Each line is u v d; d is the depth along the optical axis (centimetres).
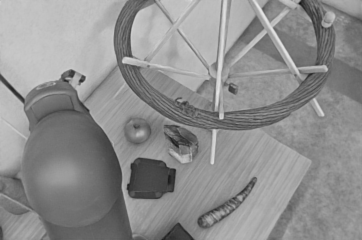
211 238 91.3
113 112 108.0
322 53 64.1
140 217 94.0
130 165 98.3
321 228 174.1
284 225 175.1
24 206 84.9
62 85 39.9
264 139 102.9
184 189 97.0
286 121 199.8
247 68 216.0
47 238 92.3
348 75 212.0
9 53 75.4
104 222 32.7
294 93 60.5
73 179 28.8
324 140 194.2
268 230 91.8
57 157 29.3
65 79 54.1
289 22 230.7
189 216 93.8
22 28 74.7
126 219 36.2
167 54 145.8
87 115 40.2
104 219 32.6
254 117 58.4
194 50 78.3
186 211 94.4
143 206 95.3
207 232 91.9
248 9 210.7
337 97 205.7
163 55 143.0
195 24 153.9
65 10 82.6
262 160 100.1
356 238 171.6
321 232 173.2
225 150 101.7
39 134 32.7
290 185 96.8
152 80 112.7
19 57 78.4
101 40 101.2
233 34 212.2
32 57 81.8
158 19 123.2
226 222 92.9
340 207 178.3
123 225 35.3
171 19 74.0
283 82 211.0
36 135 33.0
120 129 105.4
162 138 103.8
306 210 178.0
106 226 33.0
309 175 185.9
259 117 58.4
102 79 113.1
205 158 100.8
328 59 63.0
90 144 31.1
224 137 103.5
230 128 59.1
